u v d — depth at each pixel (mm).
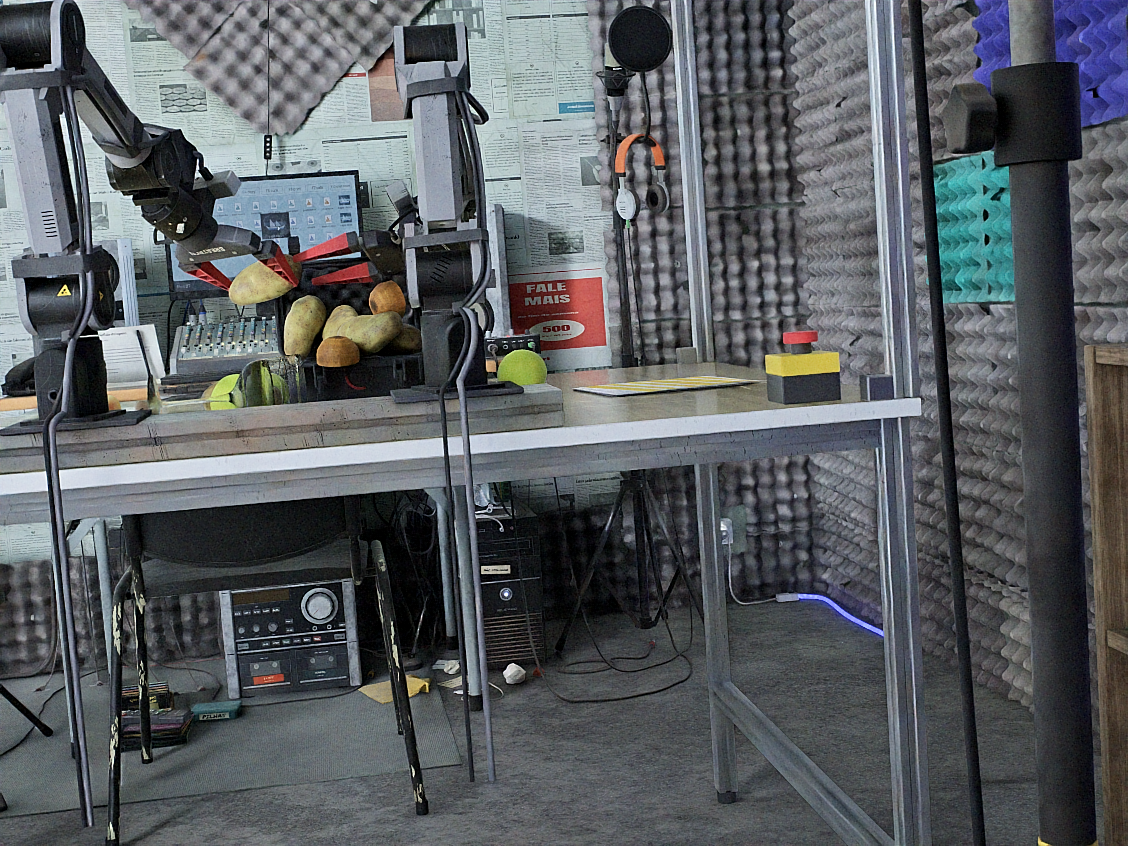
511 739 3243
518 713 3435
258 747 3303
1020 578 3135
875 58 1720
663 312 4346
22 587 4127
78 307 1653
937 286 747
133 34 4082
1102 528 1992
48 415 1600
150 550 2771
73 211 1658
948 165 3357
